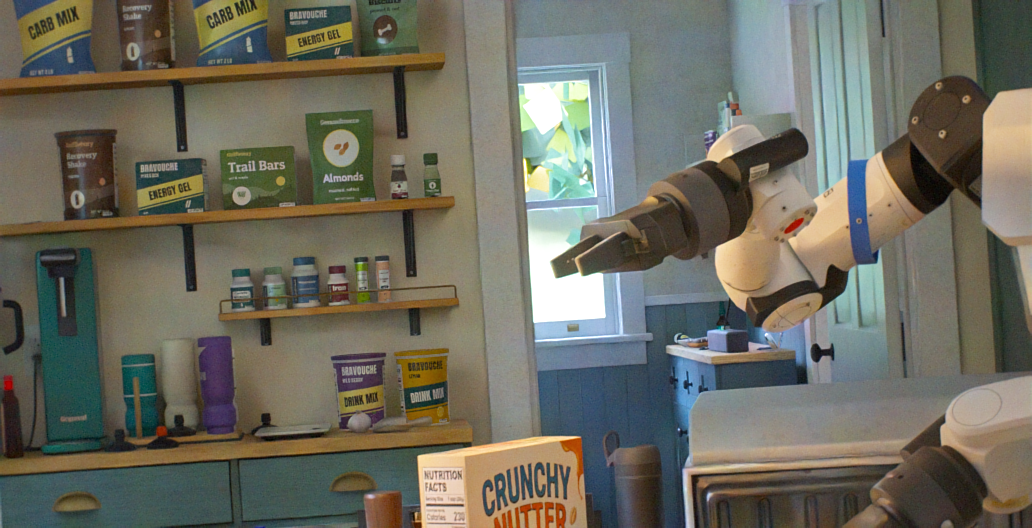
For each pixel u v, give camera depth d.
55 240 5.631
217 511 5.313
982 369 5.769
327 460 5.329
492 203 5.677
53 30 5.489
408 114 5.684
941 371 5.743
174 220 5.448
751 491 4.268
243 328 5.658
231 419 5.450
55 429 5.469
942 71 5.764
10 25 5.626
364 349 5.676
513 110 5.699
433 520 2.578
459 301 5.690
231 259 5.657
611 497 9.272
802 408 4.310
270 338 5.655
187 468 5.309
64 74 5.494
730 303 9.303
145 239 5.644
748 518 4.269
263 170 5.501
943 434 2.420
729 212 2.589
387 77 5.681
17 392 5.625
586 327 9.322
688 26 9.301
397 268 5.681
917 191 2.813
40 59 5.487
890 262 5.884
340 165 5.533
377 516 3.574
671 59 9.297
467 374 5.691
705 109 9.305
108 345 5.638
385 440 5.331
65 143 5.468
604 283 9.327
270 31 5.664
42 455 5.368
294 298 5.605
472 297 5.692
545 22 9.267
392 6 5.576
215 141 5.655
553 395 9.259
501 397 5.677
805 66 7.966
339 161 5.533
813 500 4.264
